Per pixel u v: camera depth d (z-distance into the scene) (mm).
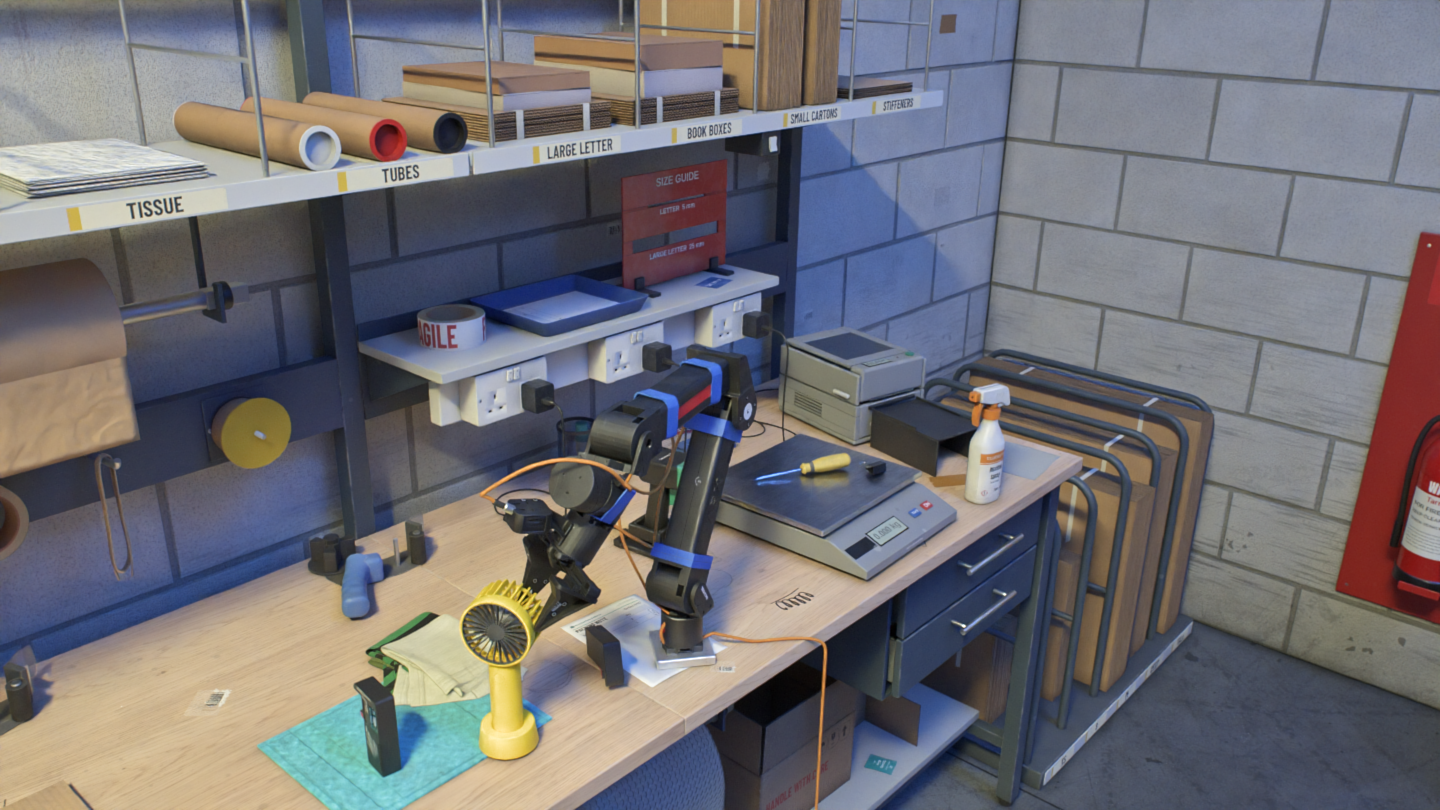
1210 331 3238
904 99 2267
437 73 1713
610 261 2387
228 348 1814
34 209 1162
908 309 3328
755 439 2443
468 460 2239
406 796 1386
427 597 1824
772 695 2598
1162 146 3194
